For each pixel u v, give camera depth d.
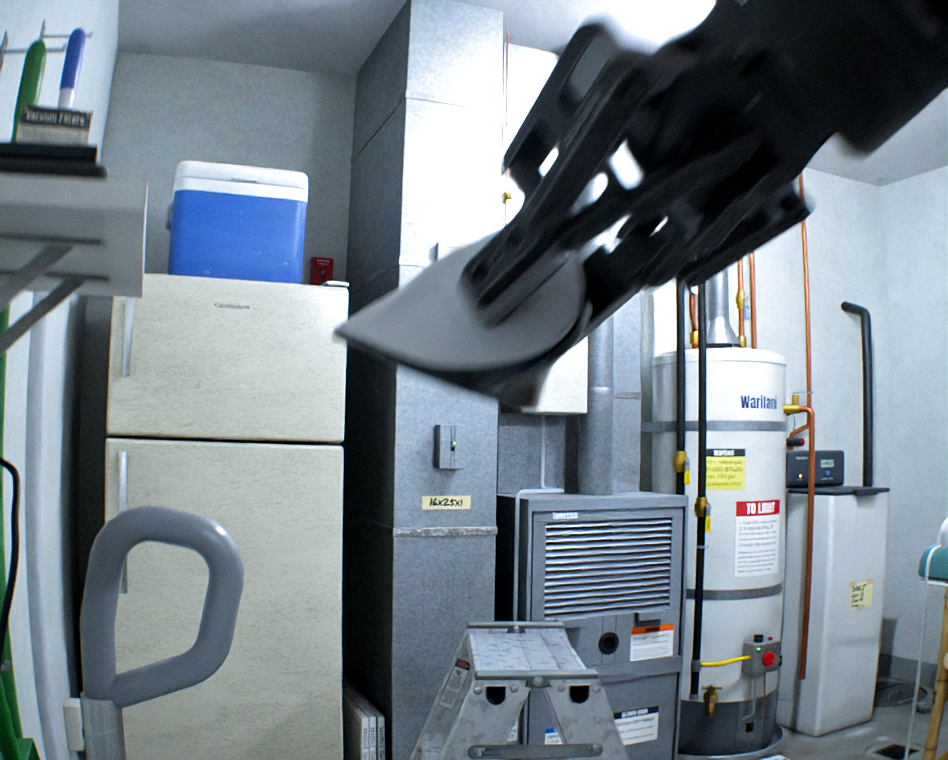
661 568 2.435
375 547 2.339
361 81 2.817
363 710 2.207
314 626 2.079
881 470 3.781
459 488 2.265
